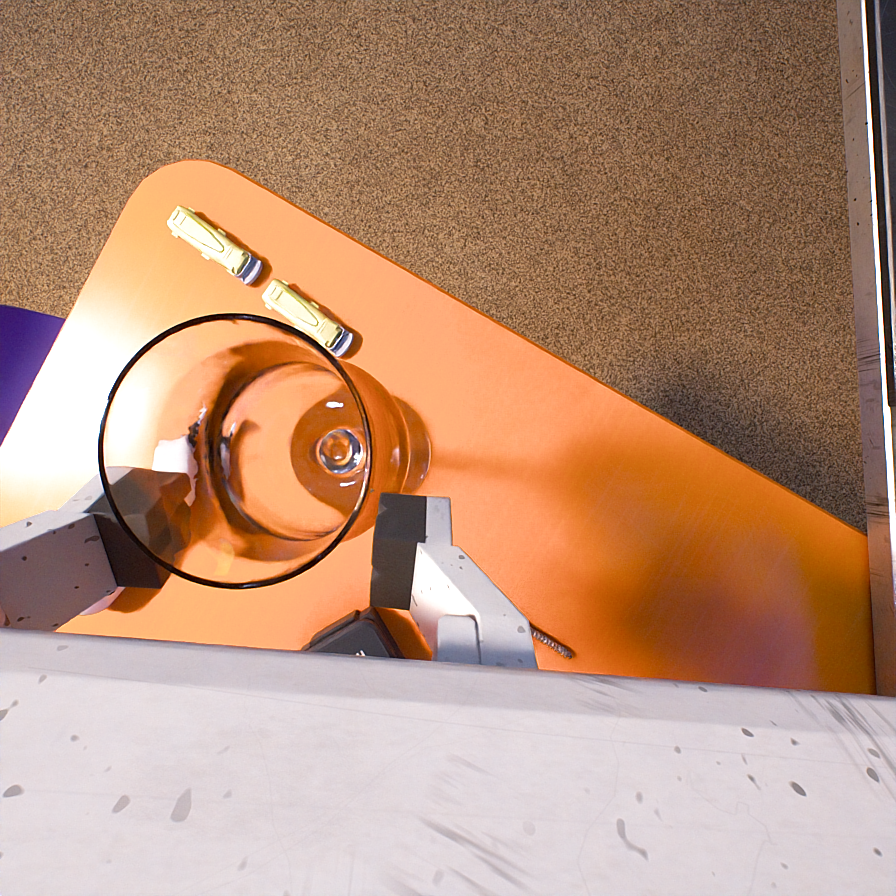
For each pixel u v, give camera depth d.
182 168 0.246
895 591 0.243
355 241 0.249
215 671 0.053
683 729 0.053
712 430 0.994
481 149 0.966
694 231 0.976
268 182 0.966
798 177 0.972
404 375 0.252
